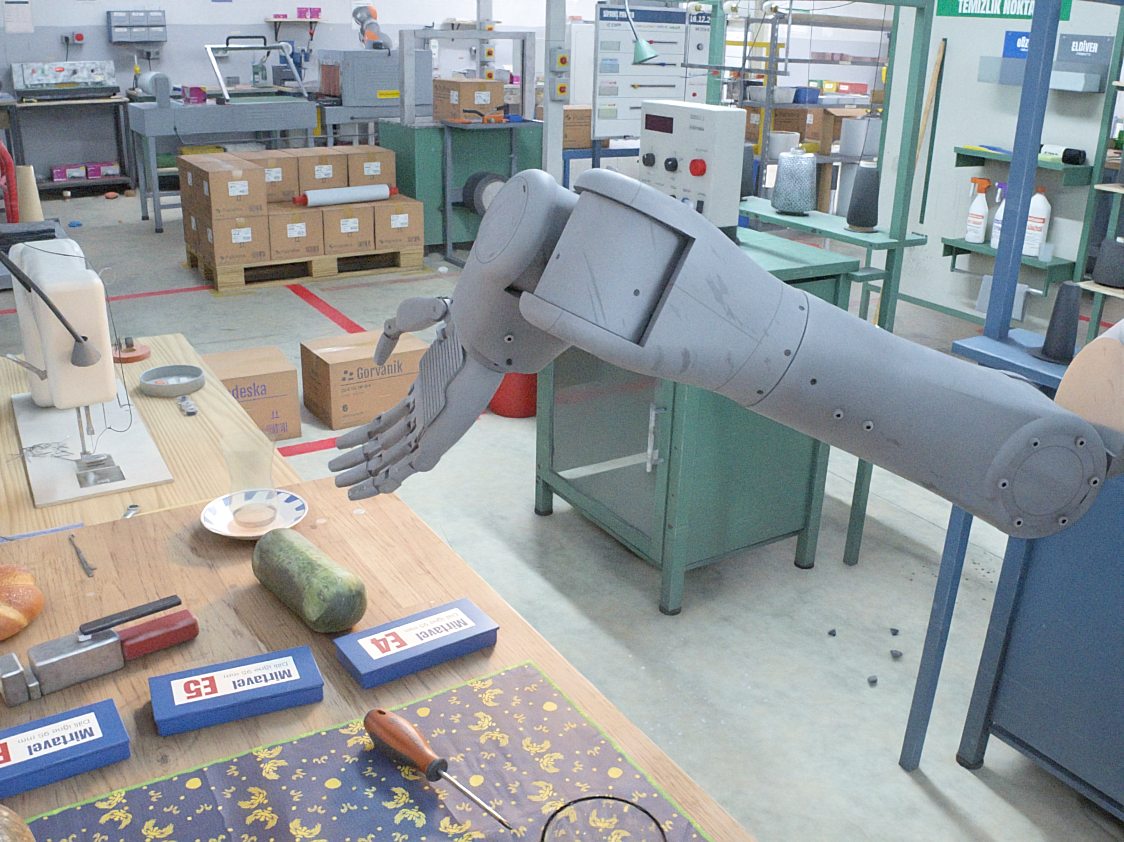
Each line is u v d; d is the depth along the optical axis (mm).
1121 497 1604
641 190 546
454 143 6007
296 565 829
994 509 616
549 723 719
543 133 6180
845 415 593
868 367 586
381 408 3608
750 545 2614
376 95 7268
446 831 614
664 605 2481
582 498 2729
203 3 8545
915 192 4247
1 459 1402
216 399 1654
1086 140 3533
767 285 579
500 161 6208
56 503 1275
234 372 3330
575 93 8127
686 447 2316
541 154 6345
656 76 6188
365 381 3538
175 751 674
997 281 1593
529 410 3690
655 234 554
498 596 882
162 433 1511
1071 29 3497
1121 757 1671
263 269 5706
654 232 554
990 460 605
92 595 856
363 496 738
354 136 7387
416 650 771
